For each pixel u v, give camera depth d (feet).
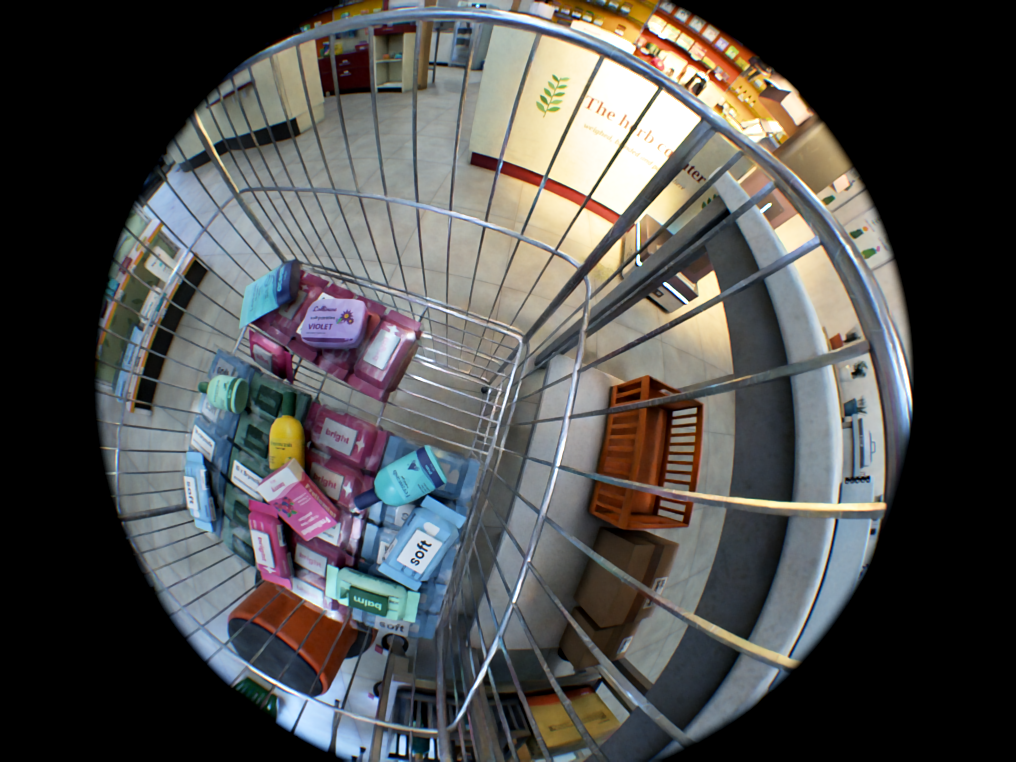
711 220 0.605
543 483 1.923
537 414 2.164
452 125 3.961
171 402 1.287
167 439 1.141
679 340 3.637
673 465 2.976
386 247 2.691
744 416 0.430
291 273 0.677
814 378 0.210
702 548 2.798
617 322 3.286
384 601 0.506
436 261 2.807
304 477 0.537
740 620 0.179
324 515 0.540
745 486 0.360
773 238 0.306
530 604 1.603
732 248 0.531
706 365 3.745
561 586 1.709
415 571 0.575
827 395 0.175
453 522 0.671
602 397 2.261
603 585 1.478
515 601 0.379
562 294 0.745
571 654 1.283
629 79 1.295
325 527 0.542
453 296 2.742
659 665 1.975
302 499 0.505
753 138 1.254
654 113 1.643
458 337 2.636
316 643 0.627
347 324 0.713
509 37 1.061
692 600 2.500
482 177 3.481
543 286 3.097
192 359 1.563
